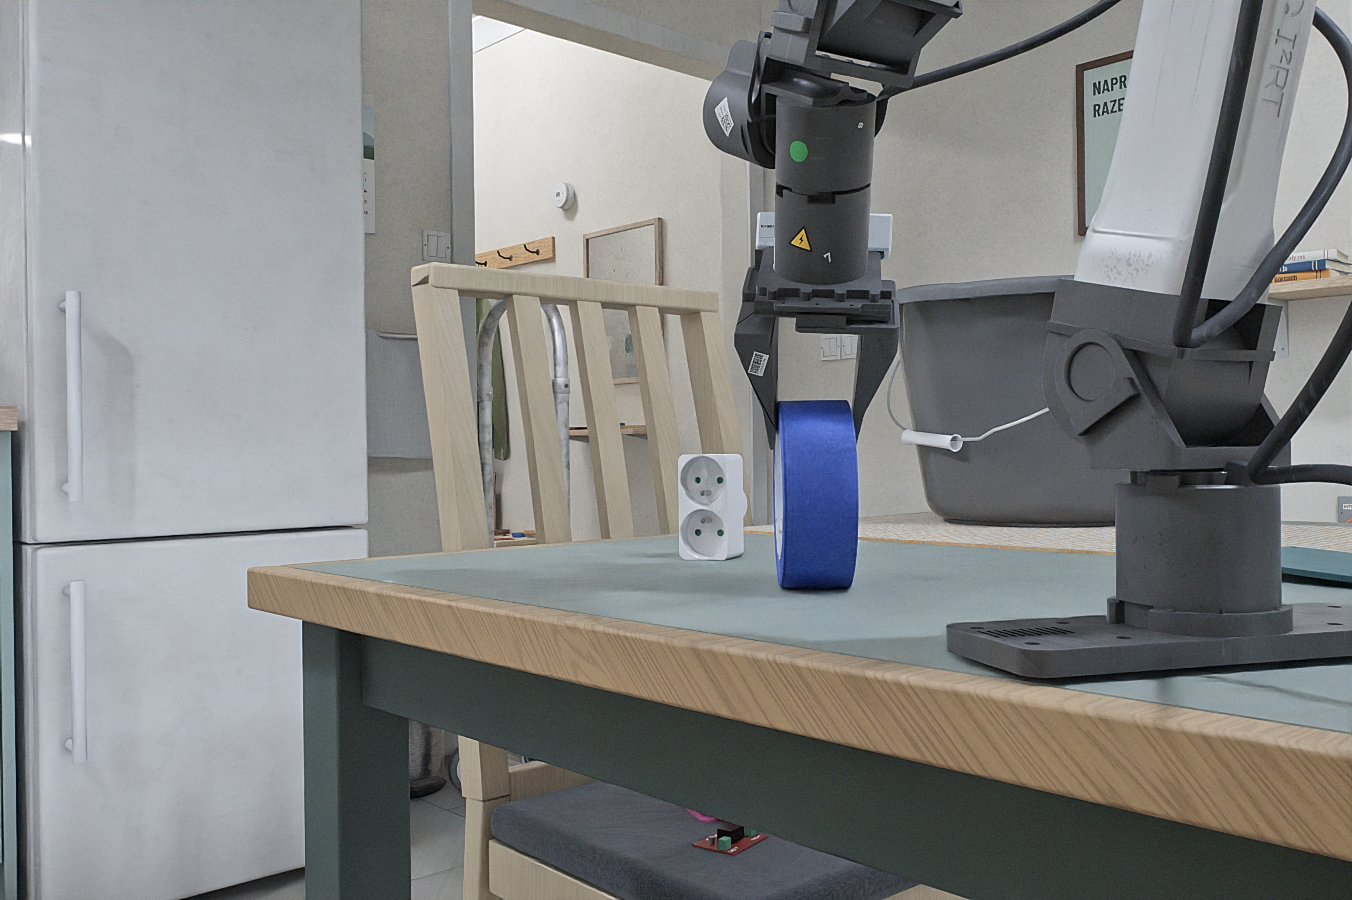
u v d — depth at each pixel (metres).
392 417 2.968
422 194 3.139
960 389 1.179
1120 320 0.473
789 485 0.674
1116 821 0.434
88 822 1.956
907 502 3.607
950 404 1.193
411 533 3.111
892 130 3.633
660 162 4.431
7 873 1.943
